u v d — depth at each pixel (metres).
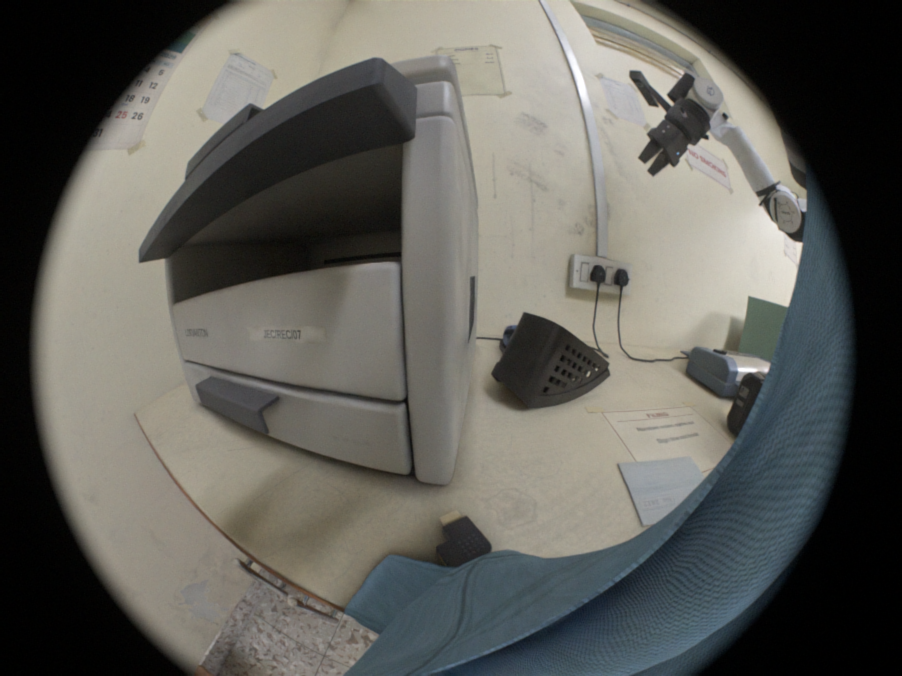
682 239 0.410
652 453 0.171
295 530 0.115
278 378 0.158
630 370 0.382
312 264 0.476
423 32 0.270
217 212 0.112
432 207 0.101
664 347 0.534
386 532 0.129
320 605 0.382
